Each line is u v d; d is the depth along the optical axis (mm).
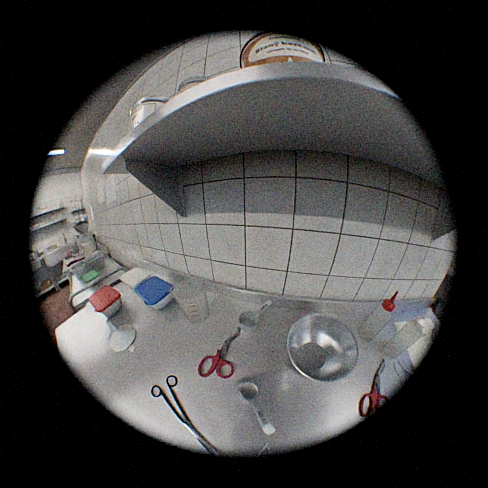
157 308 397
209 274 523
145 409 91
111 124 403
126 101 306
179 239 508
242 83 71
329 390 144
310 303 395
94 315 289
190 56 157
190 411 121
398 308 263
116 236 807
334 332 264
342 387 138
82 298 391
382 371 119
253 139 220
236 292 486
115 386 107
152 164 278
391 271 262
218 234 433
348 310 352
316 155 249
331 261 336
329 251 329
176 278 600
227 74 67
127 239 721
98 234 1125
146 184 279
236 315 421
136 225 607
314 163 259
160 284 471
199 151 268
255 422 108
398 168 162
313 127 144
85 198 1063
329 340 265
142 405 97
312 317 306
